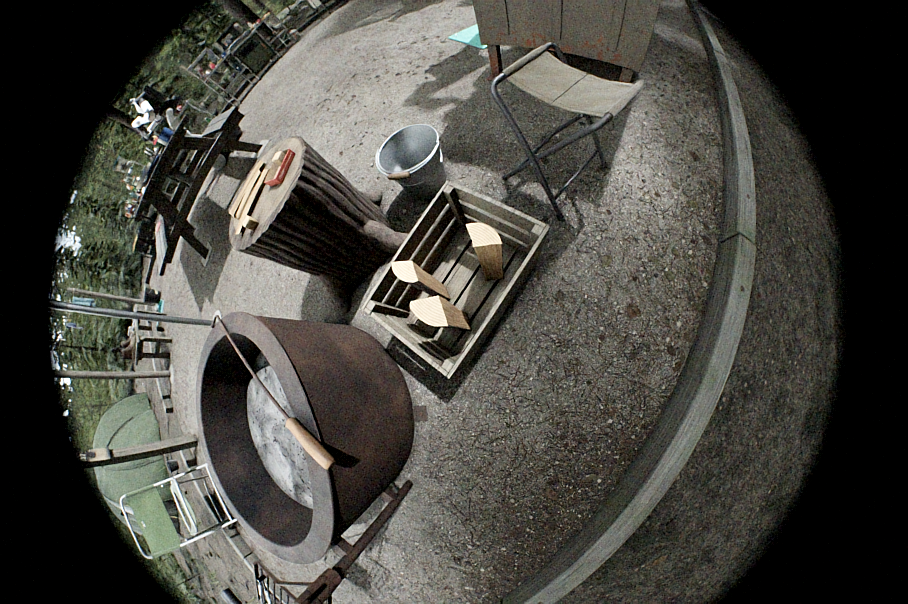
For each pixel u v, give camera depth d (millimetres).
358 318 896
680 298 574
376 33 1376
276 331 472
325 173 541
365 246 781
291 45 2435
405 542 713
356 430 481
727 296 445
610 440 588
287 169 469
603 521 493
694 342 539
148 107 672
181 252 1907
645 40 353
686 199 587
